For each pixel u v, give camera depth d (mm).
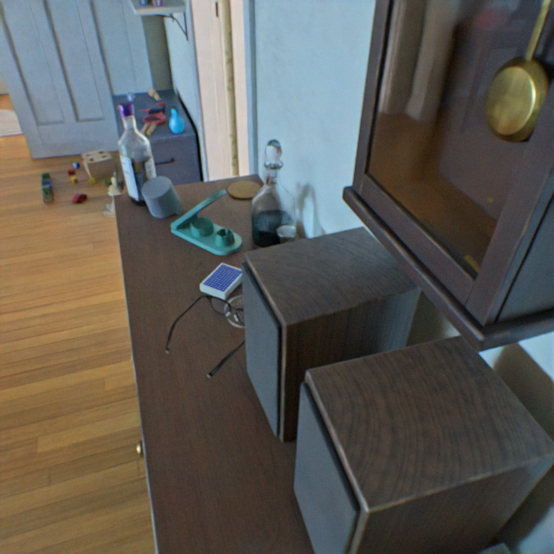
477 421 448
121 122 2640
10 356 1894
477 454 422
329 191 976
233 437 737
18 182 3044
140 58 3038
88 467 1525
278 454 714
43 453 1564
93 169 3036
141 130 2480
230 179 1404
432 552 520
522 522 594
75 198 2814
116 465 1530
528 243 359
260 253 659
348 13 750
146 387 813
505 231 367
